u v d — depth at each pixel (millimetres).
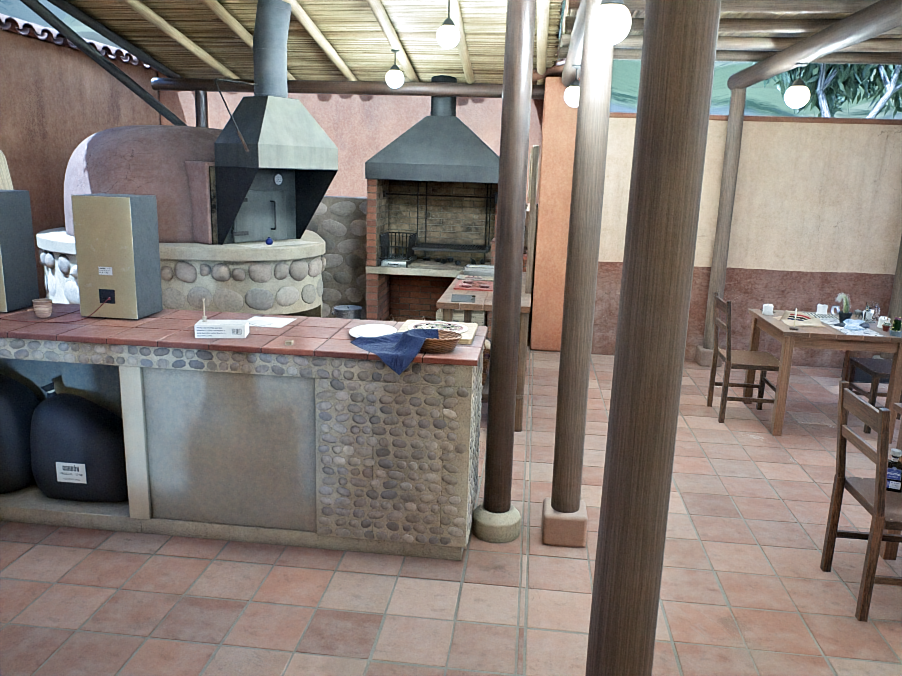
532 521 3715
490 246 7784
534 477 4253
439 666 2613
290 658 2629
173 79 7333
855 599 3120
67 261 5528
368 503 3280
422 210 7825
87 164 5598
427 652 2682
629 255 1399
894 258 6711
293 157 5398
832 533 3282
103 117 7839
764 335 6990
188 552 3312
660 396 1416
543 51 6103
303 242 5918
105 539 3406
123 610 2871
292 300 5681
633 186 1381
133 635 2726
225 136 5378
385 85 7105
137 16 6046
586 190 3134
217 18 6004
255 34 5364
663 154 1321
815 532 3698
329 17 5856
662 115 1309
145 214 3604
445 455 3184
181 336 3298
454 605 2978
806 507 3978
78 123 7421
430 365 3103
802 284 6849
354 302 8257
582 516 3439
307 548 3381
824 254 6771
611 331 7143
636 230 1377
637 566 1493
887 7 3550
